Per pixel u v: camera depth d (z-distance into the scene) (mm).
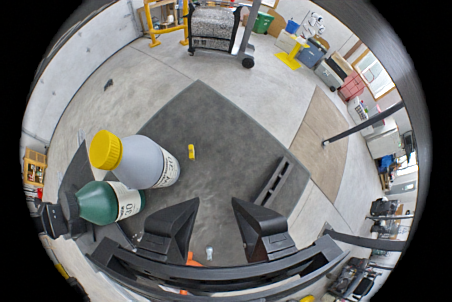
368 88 1186
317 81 1797
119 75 1191
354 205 1226
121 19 711
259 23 1655
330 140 1198
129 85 1167
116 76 1180
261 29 1846
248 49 1469
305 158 1239
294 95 1493
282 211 280
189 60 1391
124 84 1161
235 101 1290
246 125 326
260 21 1590
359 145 1626
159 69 1289
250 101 1321
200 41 1181
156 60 1335
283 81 1538
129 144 107
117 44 1190
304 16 1119
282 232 59
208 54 1474
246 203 104
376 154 1477
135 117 1078
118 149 85
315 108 1506
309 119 1410
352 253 942
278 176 283
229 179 284
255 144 316
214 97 335
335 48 1269
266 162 308
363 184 1393
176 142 287
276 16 1536
